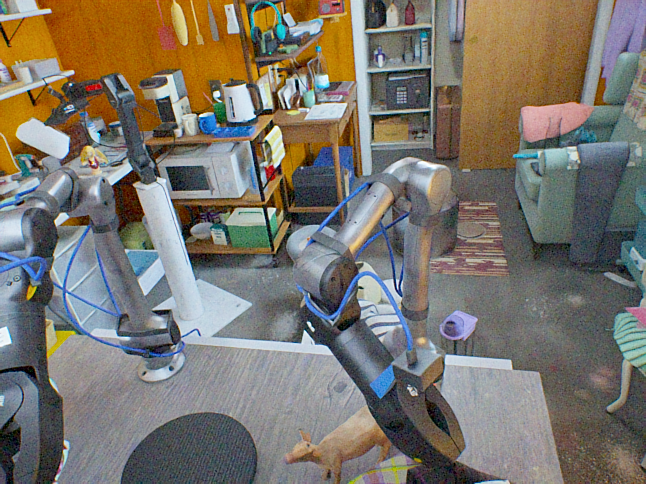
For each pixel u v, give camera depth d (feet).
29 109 8.374
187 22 8.240
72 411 3.313
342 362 2.122
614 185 7.160
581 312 7.121
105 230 2.810
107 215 2.764
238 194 8.433
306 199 10.055
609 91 8.471
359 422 2.509
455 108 11.835
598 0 9.661
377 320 6.089
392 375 1.846
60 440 1.838
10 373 1.751
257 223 8.719
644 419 5.504
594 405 5.730
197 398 3.284
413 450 2.049
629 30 8.734
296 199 10.101
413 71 13.269
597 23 9.751
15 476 1.607
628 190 7.241
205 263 9.509
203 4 8.032
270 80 9.545
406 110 13.056
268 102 9.326
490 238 9.115
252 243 8.997
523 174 8.495
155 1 8.156
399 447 2.110
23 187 7.152
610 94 8.474
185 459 2.529
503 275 8.078
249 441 2.645
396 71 13.791
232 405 3.197
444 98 12.228
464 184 11.289
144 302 3.225
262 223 8.696
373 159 13.297
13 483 1.650
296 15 10.691
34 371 1.878
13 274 1.862
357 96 11.356
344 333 2.099
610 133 8.784
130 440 3.048
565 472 5.069
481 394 3.050
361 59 10.899
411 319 2.748
